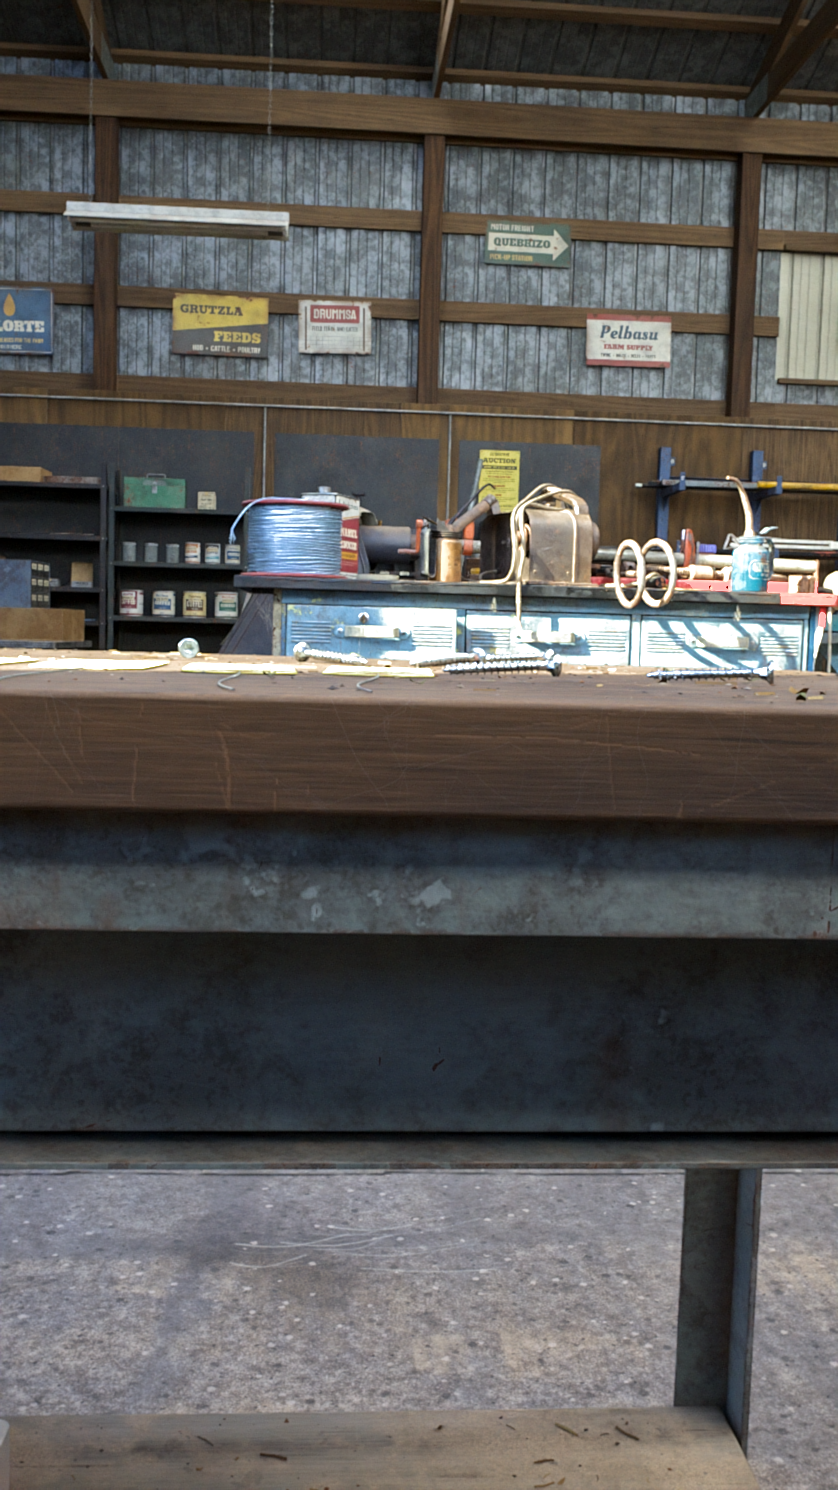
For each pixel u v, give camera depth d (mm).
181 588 9319
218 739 489
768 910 535
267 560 3157
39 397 9118
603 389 9599
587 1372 1567
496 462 9396
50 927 514
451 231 9386
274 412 9261
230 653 5937
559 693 571
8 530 9200
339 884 521
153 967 629
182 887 517
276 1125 640
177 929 518
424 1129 646
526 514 3263
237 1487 999
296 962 634
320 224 9318
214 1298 1714
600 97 9416
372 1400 1497
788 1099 658
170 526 9276
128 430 9198
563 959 643
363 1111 643
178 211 7508
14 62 9114
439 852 523
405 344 9471
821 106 9532
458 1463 1036
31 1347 1585
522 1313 1699
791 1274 1824
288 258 9361
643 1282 1789
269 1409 1474
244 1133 660
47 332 9248
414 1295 1737
